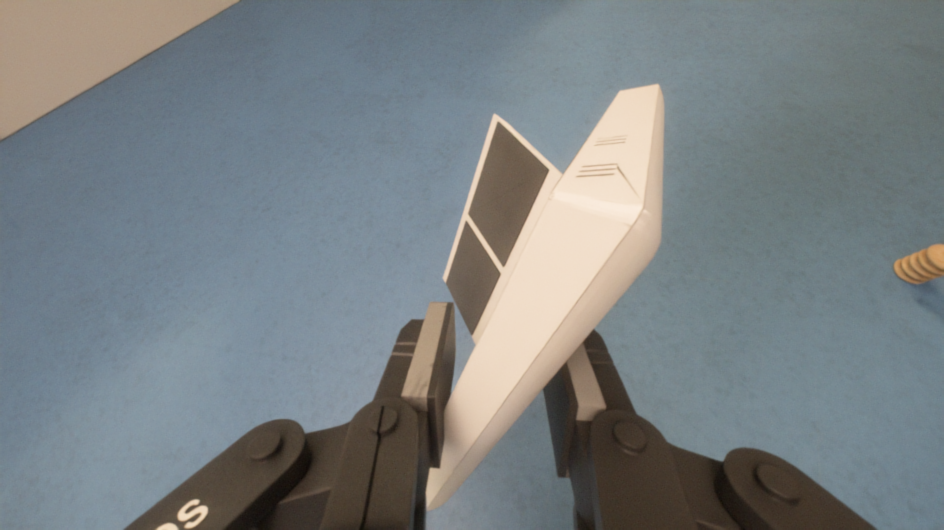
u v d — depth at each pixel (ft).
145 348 0.974
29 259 1.163
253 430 0.196
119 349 0.982
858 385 0.753
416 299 0.951
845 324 0.808
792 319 0.825
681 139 1.090
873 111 1.058
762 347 0.806
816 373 0.771
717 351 0.813
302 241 1.076
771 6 1.314
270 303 0.994
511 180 0.338
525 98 1.242
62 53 1.446
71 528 0.797
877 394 0.742
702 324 0.842
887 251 0.871
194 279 1.057
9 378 0.979
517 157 0.326
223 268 1.064
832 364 0.776
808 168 0.997
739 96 1.140
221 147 1.302
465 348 0.879
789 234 0.917
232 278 1.044
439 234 1.033
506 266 0.363
